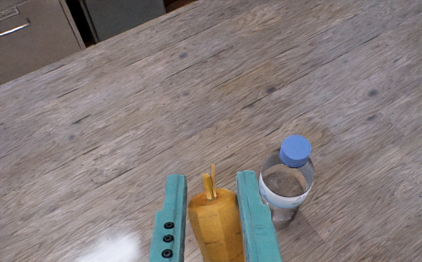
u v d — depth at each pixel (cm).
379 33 69.9
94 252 50.2
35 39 136.3
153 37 69.5
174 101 62.3
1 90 63.5
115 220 52.3
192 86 63.8
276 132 59.3
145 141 58.5
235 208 20.7
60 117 60.8
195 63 66.3
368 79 64.5
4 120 60.5
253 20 71.6
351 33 69.9
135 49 68.0
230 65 66.1
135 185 54.9
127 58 66.9
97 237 51.2
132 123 60.2
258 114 61.0
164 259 15.6
